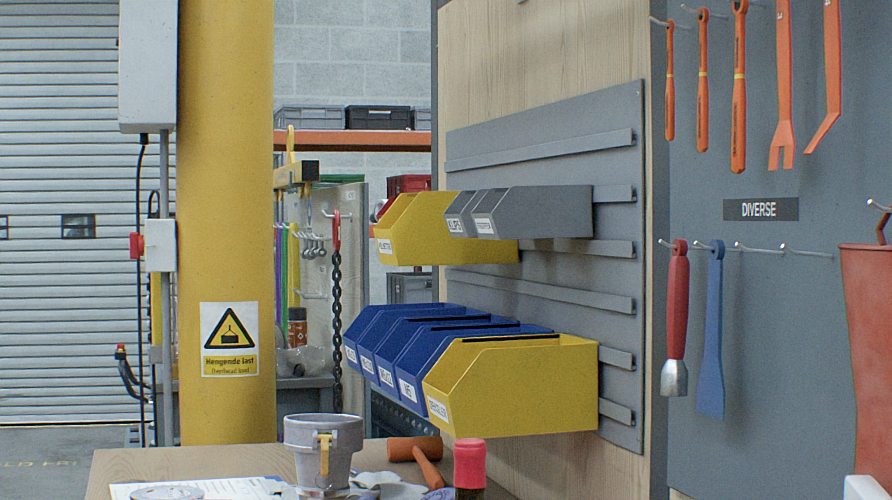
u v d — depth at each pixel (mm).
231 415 2746
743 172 1233
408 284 5261
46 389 7557
